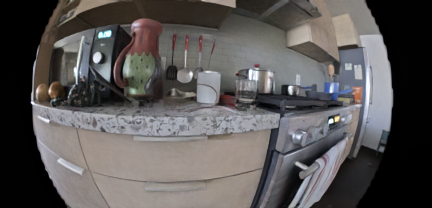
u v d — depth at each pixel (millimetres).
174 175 257
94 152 195
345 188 461
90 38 272
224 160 287
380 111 618
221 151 282
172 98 552
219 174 289
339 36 1083
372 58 771
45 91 139
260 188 327
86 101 205
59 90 193
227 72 901
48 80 205
